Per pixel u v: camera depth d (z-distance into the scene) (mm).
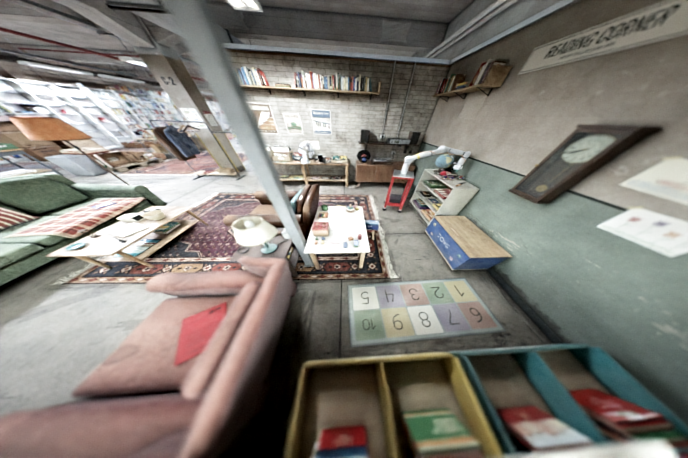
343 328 1226
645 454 364
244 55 2183
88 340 1104
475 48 1870
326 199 3092
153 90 7376
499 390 798
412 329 1234
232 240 2010
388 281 1595
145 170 4111
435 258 1885
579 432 654
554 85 1191
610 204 940
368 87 2399
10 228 1555
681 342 741
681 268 741
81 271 1558
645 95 829
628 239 880
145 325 909
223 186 3440
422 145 3256
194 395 464
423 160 3216
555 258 1187
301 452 630
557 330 1177
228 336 582
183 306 1003
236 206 2732
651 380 814
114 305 1304
